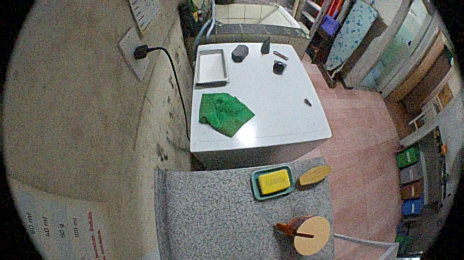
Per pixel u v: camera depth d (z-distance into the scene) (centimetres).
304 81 63.1
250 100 57.2
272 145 49.6
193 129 51.5
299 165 43.2
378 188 110.0
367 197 107.5
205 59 67.0
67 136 10.0
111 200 16.8
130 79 26.7
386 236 73.6
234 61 67.3
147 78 34.9
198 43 72.4
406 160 100.9
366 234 85.7
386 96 168.8
